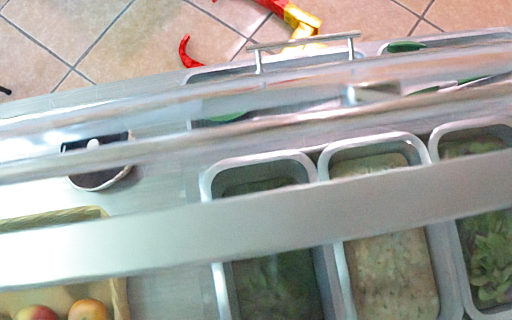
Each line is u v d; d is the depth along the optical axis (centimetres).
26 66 177.3
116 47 178.9
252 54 177.8
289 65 82.3
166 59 177.5
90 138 76.8
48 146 79.4
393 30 180.5
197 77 81.3
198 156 78.5
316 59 82.3
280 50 178.2
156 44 179.1
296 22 174.6
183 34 180.1
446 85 79.5
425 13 182.8
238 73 82.0
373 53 83.5
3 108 81.2
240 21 181.3
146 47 178.8
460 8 183.4
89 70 176.6
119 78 175.6
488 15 182.7
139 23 181.4
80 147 76.6
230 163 77.9
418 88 81.8
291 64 82.3
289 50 170.0
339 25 180.9
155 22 181.5
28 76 176.2
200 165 78.2
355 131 79.6
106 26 181.2
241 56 177.6
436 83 82.0
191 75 80.8
